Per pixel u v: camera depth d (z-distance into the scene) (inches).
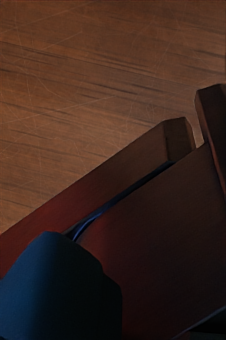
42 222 5.13
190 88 14.66
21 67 15.33
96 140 15.80
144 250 3.75
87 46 14.73
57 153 16.21
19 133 16.18
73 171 16.35
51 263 2.84
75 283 2.78
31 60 15.19
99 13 14.31
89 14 14.37
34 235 5.02
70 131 15.84
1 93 15.76
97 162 16.08
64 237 3.12
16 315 2.57
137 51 14.52
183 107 14.91
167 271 3.41
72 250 3.01
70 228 4.69
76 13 14.42
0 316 2.70
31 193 16.94
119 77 14.91
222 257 3.19
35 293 2.63
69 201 5.11
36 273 2.77
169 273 3.38
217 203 3.64
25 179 16.78
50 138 16.05
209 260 3.24
